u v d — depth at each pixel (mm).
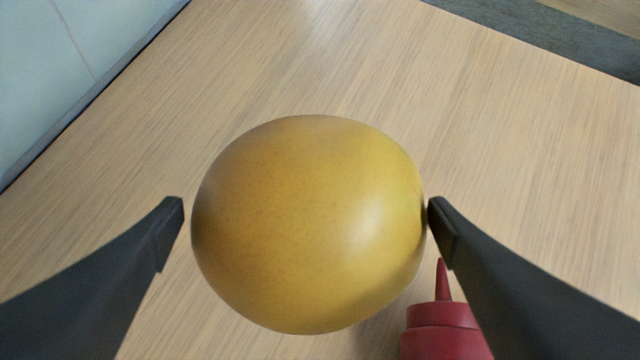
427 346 230
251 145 107
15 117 291
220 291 111
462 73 390
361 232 96
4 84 273
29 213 293
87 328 71
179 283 281
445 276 267
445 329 230
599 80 402
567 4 1410
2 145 291
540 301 77
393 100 368
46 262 279
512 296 79
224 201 102
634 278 312
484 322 86
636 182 352
